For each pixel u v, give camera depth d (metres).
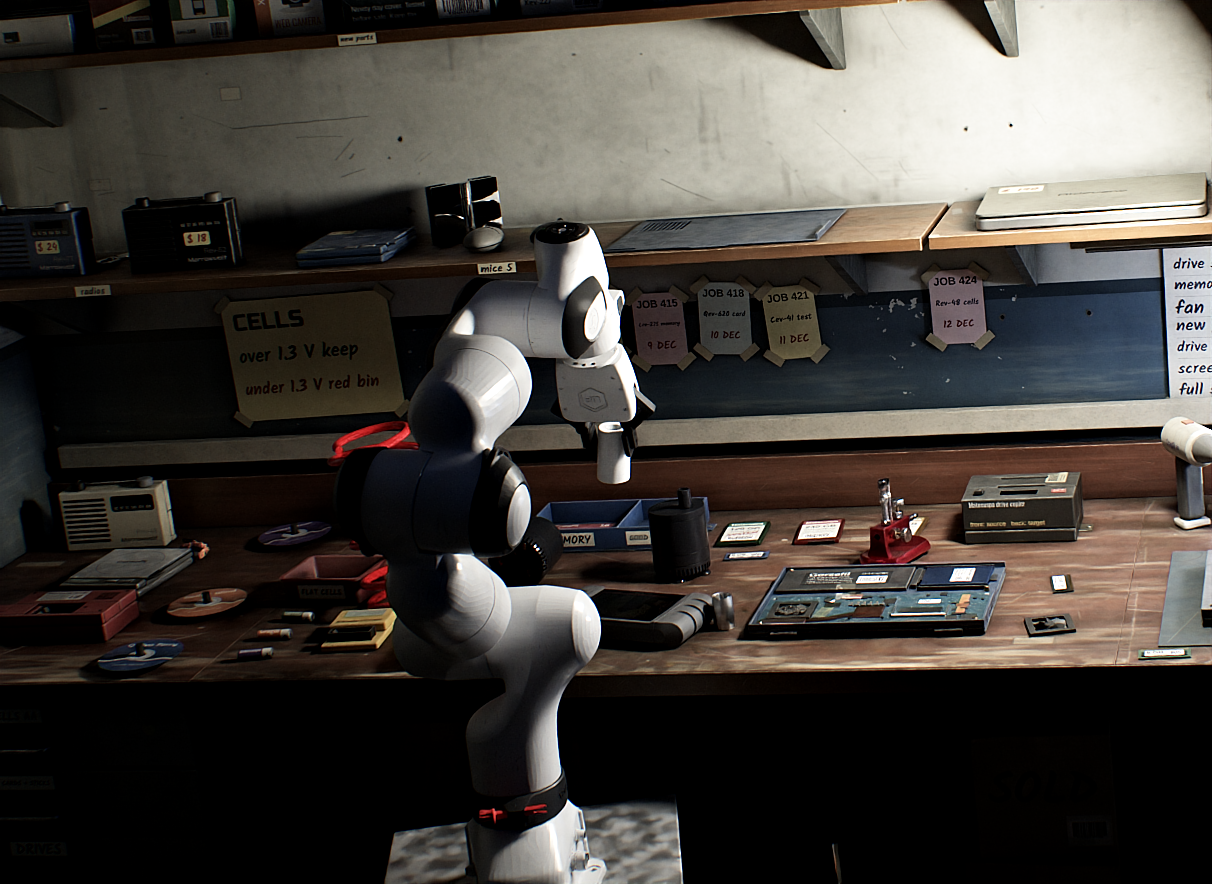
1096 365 3.533
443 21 3.348
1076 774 3.319
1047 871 3.345
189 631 3.366
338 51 3.648
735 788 3.186
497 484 2.445
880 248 3.271
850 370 3.612
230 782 3.226
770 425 3.634
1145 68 3.409
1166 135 3.427
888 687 2.965
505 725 2.730
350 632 3.220
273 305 3.773
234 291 3.785
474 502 2.433
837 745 3.294
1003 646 2.997
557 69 3.586
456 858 2.916
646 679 3.029
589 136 3.602
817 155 3.538
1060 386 3.552
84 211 3.613
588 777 3.332
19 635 3.380
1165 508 3.483
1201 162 3.427
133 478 3.892
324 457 3.799
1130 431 3.548
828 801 3.115
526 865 2.715
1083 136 3.452
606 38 3.558
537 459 3.752
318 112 3.680
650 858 2.863
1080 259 3.498
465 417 2.479
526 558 3.381
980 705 3.436
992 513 3.388
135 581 3.541
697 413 3.679
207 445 3.836
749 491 3.668
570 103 3.595
